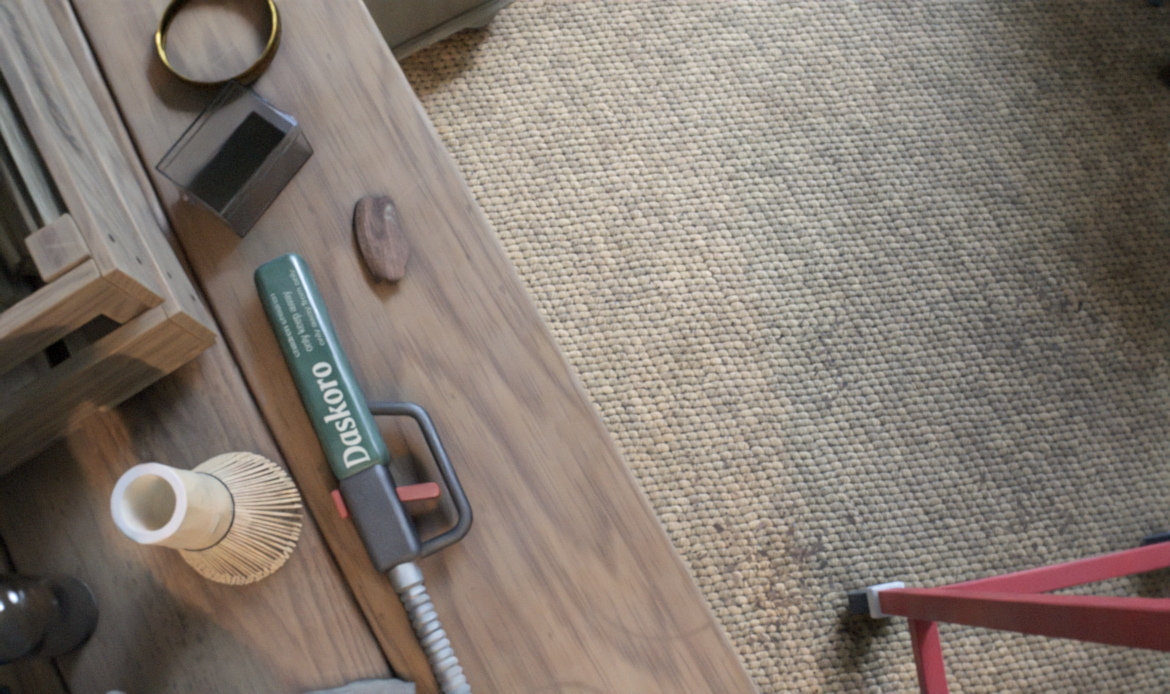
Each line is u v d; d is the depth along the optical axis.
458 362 0.499
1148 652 1.241
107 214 0.401
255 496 0.442
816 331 1.330
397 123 0.527
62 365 0.428
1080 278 1.354
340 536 0.478
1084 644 1.242
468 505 0.471
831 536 1.270
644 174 1.376
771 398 1.309
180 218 0.513
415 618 0.457
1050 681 1.231
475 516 0.482
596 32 1.424
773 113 1.400
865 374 1.318
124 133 0.525
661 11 1.433
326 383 0.474
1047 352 1.329
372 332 0.501
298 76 0.532
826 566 1.261
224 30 0.538
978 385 1.318
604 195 1.368
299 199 0.517
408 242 0.512
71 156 0.396
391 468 0.486
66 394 0.438
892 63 1.422
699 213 1.365
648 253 1.351
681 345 1.323
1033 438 1.303
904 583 1.258
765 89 1.408
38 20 0.481
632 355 1.319
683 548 1.264
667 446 1.293
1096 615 0.660
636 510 0.484
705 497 1.279
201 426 0.489
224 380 0.495
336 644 0.467
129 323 0.433
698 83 1.409
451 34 1.419
